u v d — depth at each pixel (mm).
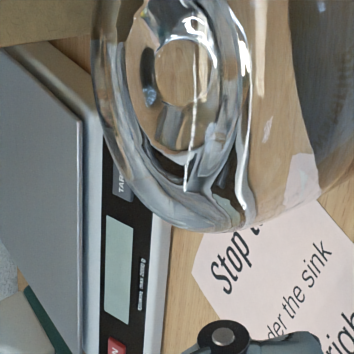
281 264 225
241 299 253
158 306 306
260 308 243
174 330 312
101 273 317
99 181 292
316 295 213
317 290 212
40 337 445
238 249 247
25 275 408
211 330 120
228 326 121
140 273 298
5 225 424
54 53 343
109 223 298
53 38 168
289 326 229
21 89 332
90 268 324
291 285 223
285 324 231
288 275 223
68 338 357
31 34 162
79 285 324
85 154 296
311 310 217
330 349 212
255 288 243
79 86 304
